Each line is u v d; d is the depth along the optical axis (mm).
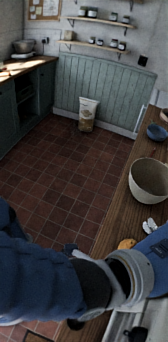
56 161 1945
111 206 672
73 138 2214
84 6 1133
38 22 1410
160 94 1579
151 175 732
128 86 1863
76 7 1216
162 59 1483
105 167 2019
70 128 2327
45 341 960
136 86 1832
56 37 1552
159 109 1235
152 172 725
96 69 1800
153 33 1284
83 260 211
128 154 2217
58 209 1622
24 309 113
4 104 1424
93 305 174
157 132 997
